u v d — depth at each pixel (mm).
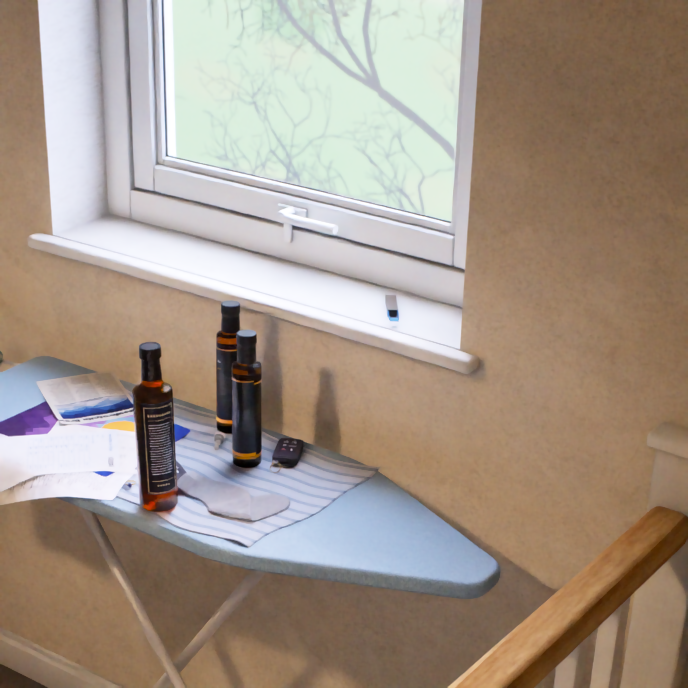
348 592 2820
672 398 2234
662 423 2248
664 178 2080
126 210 2922
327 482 2505
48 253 2887
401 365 2508
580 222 2191
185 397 2843
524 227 2251
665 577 2331
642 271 2168
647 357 2227
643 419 2280
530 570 2542
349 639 2874
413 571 2279
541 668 1947
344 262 2669
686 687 2457
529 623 1993
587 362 2293
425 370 2483
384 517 2413
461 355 2401
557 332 2301
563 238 2220
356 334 2490
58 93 2733
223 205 2783
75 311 2915
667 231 2115
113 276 2811
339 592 2834
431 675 2789
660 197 2097
